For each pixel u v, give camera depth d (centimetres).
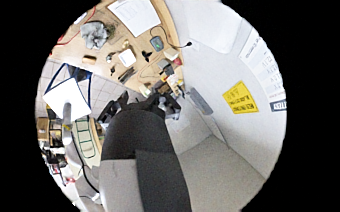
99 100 137.6
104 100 149.5
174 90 134.7
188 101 223.6
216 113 80.5
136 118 5.5
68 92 22.0
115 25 14.0
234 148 64.7
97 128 171.5
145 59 47.5
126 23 16.0
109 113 10.7
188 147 214.4
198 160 123.0
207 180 58.6
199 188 53.2
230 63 19.3
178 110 10.4
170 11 12.7
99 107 153.6
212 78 44.1
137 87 73.2
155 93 14.1
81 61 16.8
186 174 102.4
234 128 49.6
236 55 12.7
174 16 15.9
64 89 17.6
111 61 33.6
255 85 11.5
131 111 6.0
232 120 48.2
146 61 49.3
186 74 87.4
